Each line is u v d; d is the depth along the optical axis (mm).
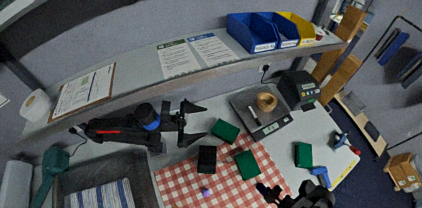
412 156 832
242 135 720
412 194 812
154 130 445
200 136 439
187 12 432
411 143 915
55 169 483
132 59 409
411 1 537
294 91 728
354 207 995
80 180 515
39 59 295
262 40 450
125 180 515
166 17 419
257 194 549
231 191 564
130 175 553
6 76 244
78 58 378
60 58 340
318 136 691
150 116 390
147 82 343
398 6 701
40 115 278
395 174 976
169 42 454
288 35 456
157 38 468
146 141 545
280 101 785
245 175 560
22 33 209
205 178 602
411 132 915
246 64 378
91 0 272
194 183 589
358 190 1097
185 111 503
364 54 1411
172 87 345
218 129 692
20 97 326
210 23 498
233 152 670
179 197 552
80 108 298
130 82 347
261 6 496
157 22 421
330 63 686
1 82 240
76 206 408
